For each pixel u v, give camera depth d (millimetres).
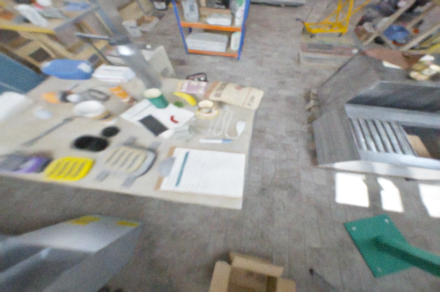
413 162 803
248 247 925
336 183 1160
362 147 855
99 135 542
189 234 952
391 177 1200
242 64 1990
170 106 630
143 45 1156
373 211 1059
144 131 558
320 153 1101
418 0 2702
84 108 500
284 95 1686
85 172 457
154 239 932
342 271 877
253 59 2063
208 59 2028
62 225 776
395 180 1188
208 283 832
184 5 1499
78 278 536
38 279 554
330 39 2455
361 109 1007
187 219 996
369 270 884
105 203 1033
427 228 1012
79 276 538
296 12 3048
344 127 924
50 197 1043
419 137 1121
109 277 718
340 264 894
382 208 1072
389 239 918
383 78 835
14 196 1039
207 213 1019
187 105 636
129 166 443
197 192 443
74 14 958
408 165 793
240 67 1951
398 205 1086
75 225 795
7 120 554
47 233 679
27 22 855
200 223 986
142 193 440
